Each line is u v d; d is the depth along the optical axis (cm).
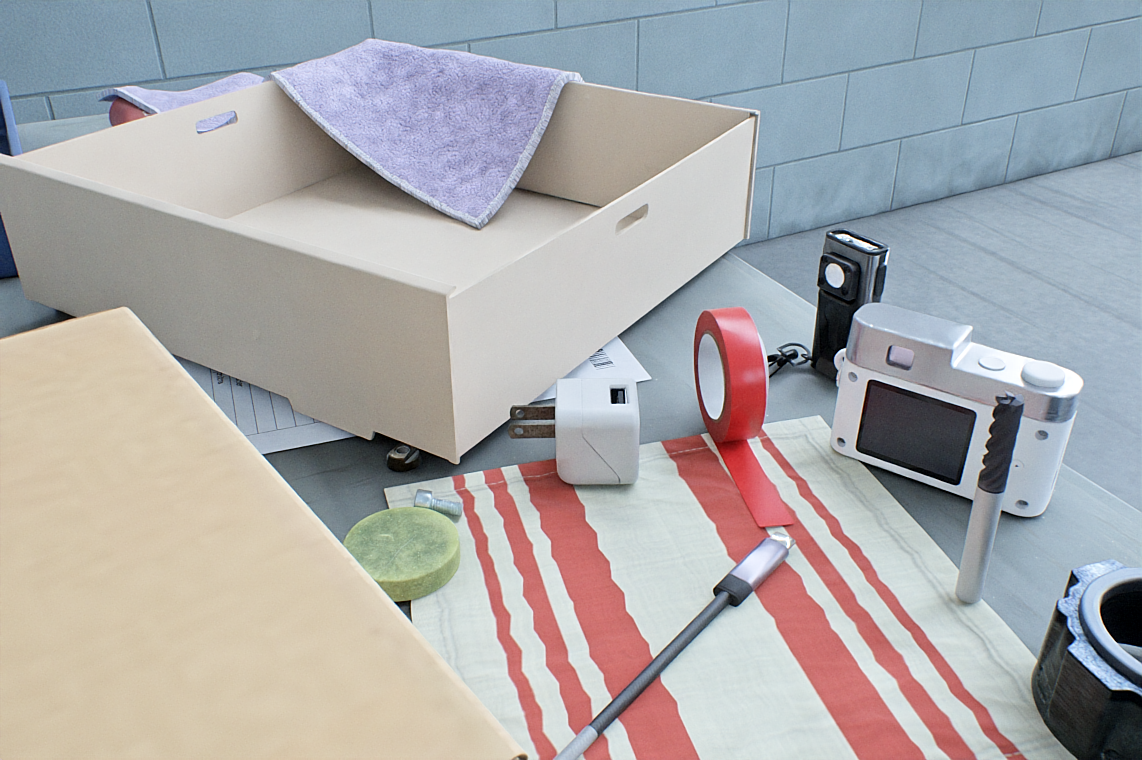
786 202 282.7
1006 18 287.4
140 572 18.7
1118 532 39.1
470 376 41.3
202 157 61.1
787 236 287.6
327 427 45.8
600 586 36.8
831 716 31.9
